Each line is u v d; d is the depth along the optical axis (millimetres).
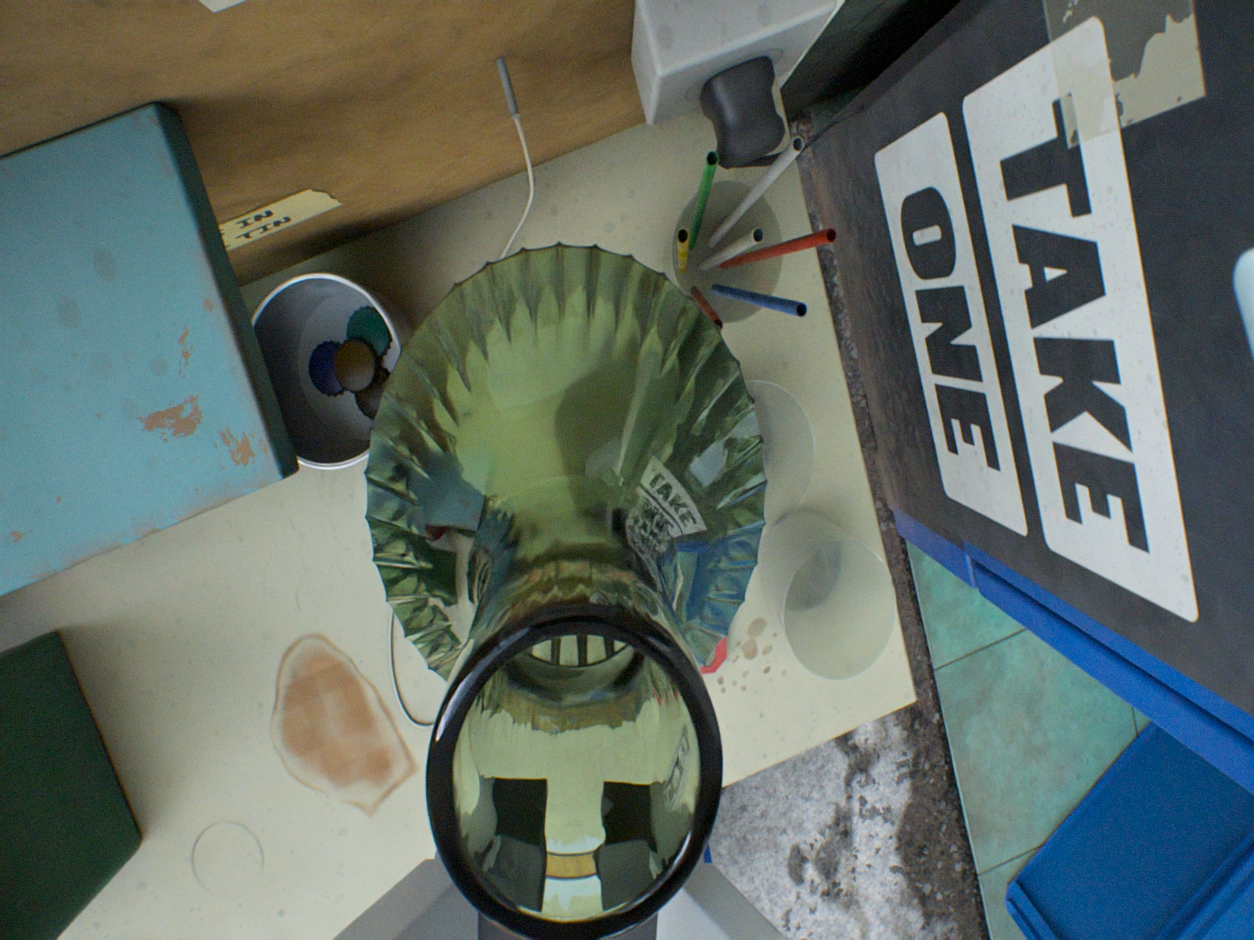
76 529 258
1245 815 1305
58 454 254
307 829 588
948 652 1491
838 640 610
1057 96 617
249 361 259
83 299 249
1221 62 462
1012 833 1557
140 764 570
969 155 777
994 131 720
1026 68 647
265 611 564
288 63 255
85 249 247
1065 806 1561
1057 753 1543
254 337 267
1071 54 588
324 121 314
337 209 444
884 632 612
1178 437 583
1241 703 594
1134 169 554
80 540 258
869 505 598
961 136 782
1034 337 747
